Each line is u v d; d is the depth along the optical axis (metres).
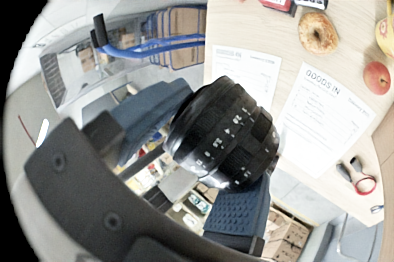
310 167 0.361
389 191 0.073
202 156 0.064
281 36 0.234
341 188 0.304
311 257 1.139
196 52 1.175
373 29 0.074
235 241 0.056
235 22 0.276
